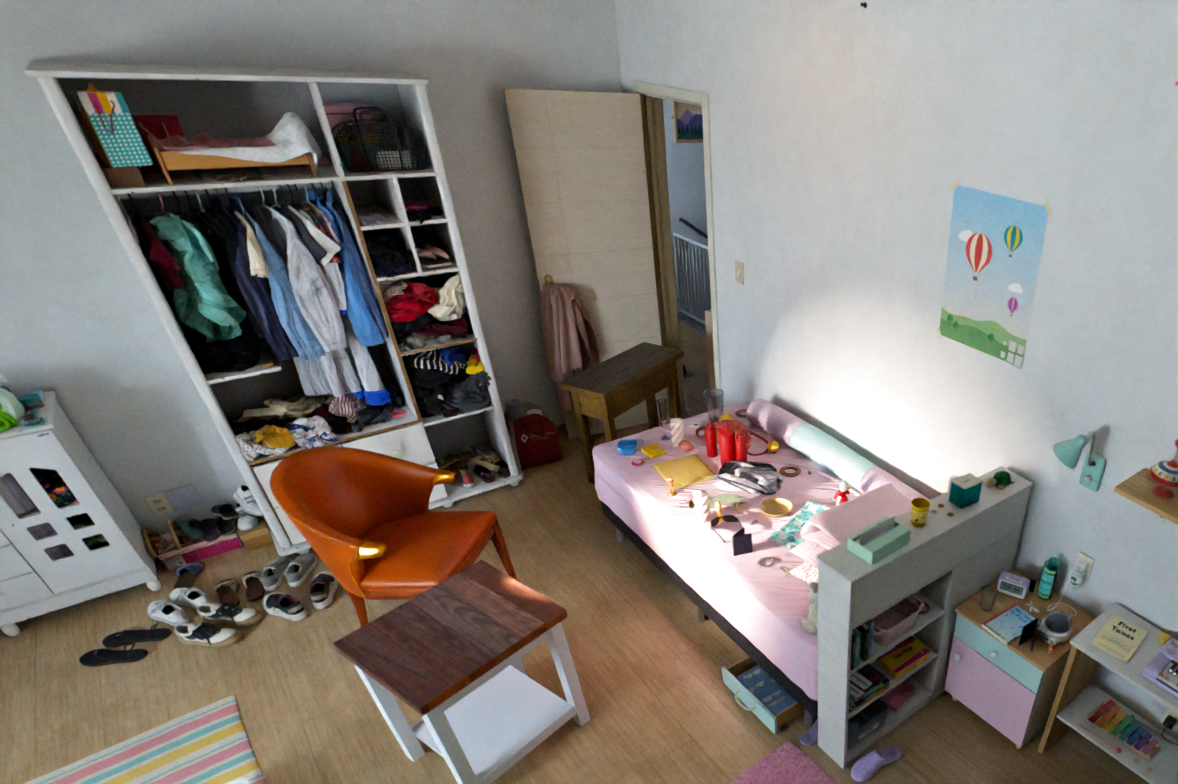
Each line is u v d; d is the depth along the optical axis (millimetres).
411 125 3052
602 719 2741
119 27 2304
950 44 2301
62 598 2650
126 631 2686
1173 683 2346
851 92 2674
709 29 3092
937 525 2448
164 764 2260
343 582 2636
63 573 2609
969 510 2553
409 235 2979
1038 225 2354
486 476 3847
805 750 2770
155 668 2578
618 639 3108
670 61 3380
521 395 4192
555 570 3421
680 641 3155
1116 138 2055
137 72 2118
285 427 3087
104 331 2644
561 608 2382
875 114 2637
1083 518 2711
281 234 2752
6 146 2230
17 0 2102
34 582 2550
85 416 2711
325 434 3074
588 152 3646
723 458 3368
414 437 3397
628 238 4030
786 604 2653
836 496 3176
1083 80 2049
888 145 2654
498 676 2686
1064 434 2623
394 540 2756
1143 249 2139
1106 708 2792
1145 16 1857
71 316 2550
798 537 2986
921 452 3200
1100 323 2343
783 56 2844
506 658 2206
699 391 5270
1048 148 2217
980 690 2870
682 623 3250
